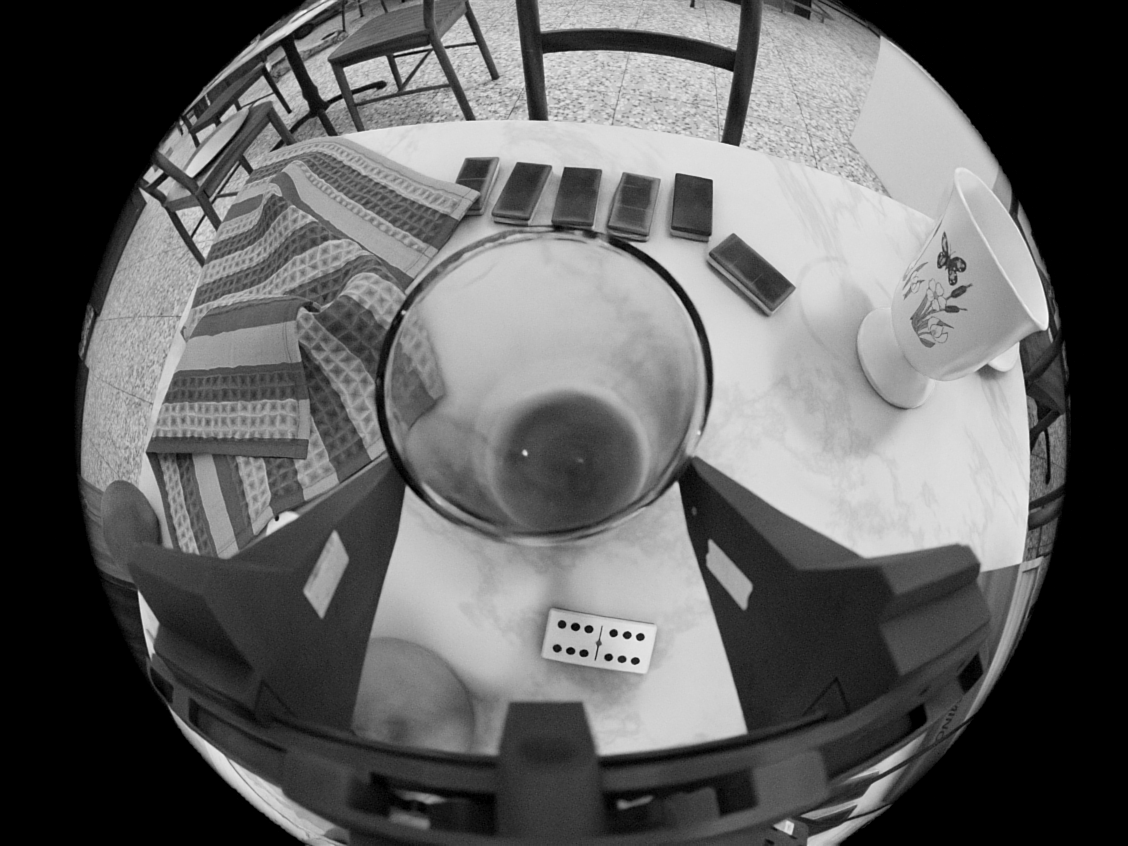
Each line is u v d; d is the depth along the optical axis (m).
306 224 0.255
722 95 1.297
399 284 0.248
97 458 1.080
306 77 1.114
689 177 0.264
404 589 0.216
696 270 0.254
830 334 0.240
